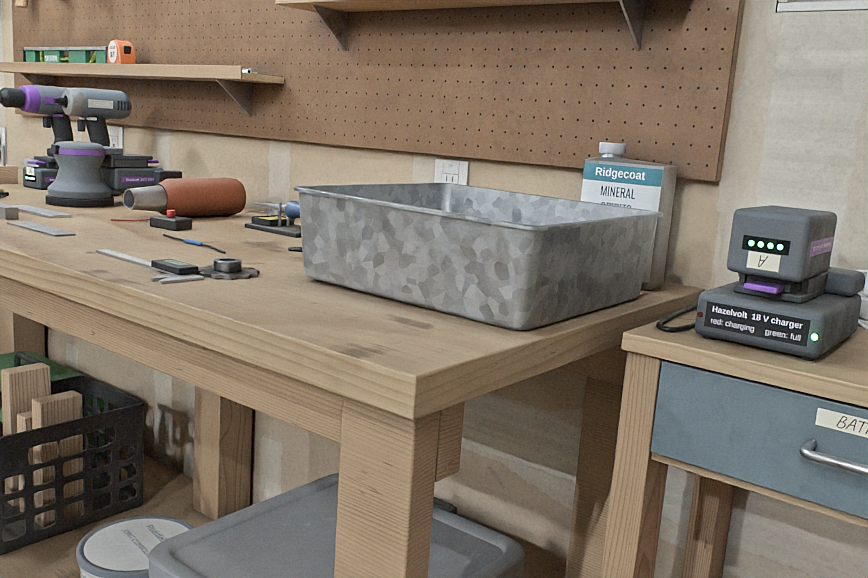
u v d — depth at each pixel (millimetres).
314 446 1702
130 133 1994
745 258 805
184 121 1819
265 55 1631
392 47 1427
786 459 772
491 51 1303
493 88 1308
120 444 1748
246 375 915
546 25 1237
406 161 1464
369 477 757
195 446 1795
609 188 1112
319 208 962
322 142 1559
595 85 1198
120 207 1597
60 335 2322
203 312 821
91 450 1696
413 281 892
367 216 917
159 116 1875
